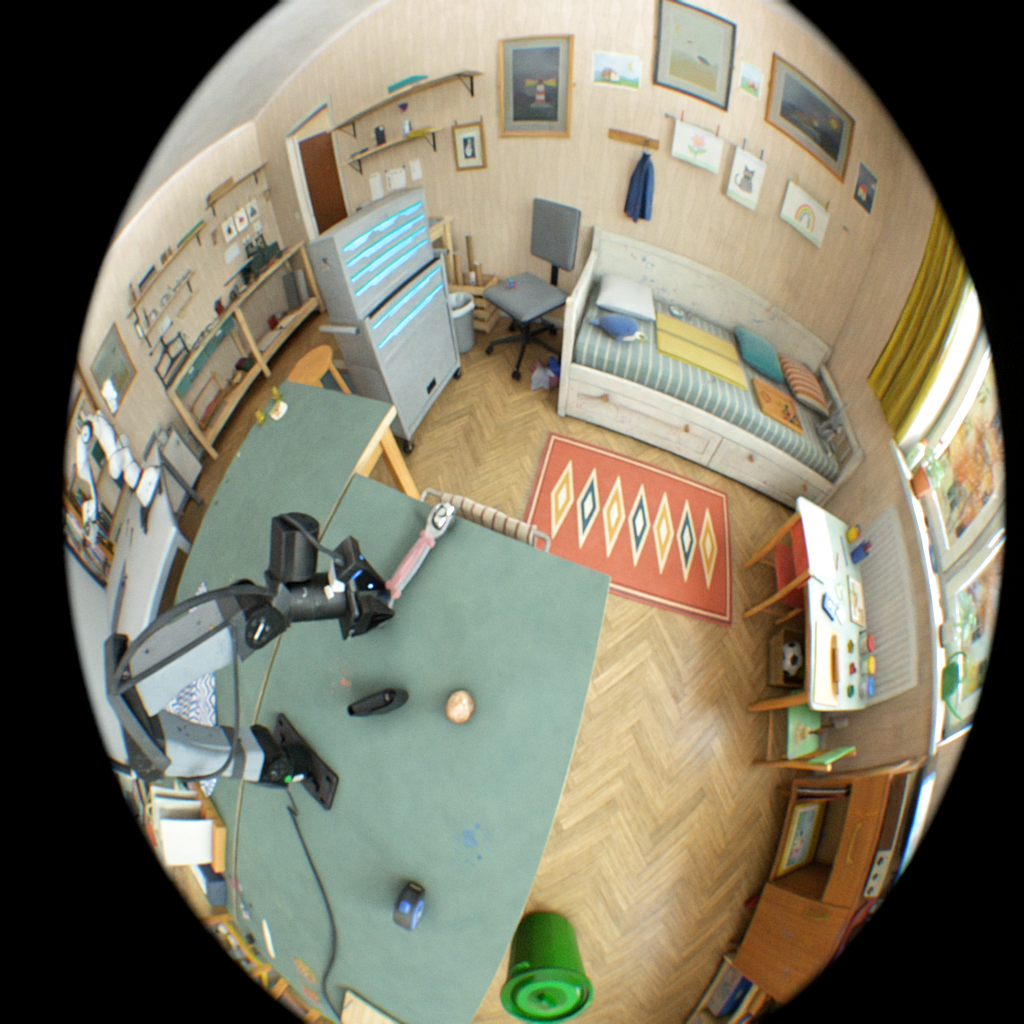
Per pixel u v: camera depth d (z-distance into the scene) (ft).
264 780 0.708
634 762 3.119
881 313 2.093
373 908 0.734
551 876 2.406
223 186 2.484
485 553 1.805
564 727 1.361
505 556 1.798
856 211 1.617
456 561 1.778
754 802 2.523
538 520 4.724
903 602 1.523
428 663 1.496
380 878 0.860
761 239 3.636
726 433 4.486
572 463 5.236
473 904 0.863
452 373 5.958
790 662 3.120
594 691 3.589
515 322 6.840
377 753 1.233
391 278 3.672
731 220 3.738
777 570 3.395
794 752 2.172
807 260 3.248
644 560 4.417
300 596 0.999
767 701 2.876
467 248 5.913
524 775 1.244
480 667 1.501
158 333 2.436
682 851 2.400
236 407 6.599
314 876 0.728
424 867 0.949
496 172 4.704
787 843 1.658
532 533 2.006
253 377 6.465
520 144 4.121
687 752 3.104
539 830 1.102
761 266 4.027
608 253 5.330
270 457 2.184
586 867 2.455
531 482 5.070
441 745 1.296
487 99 3.394
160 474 2.155
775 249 3.586
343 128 3.661
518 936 1.709
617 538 4.589
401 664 1.481
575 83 2.860
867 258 2.046
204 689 1.051
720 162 3.009
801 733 2.195
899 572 1.729
